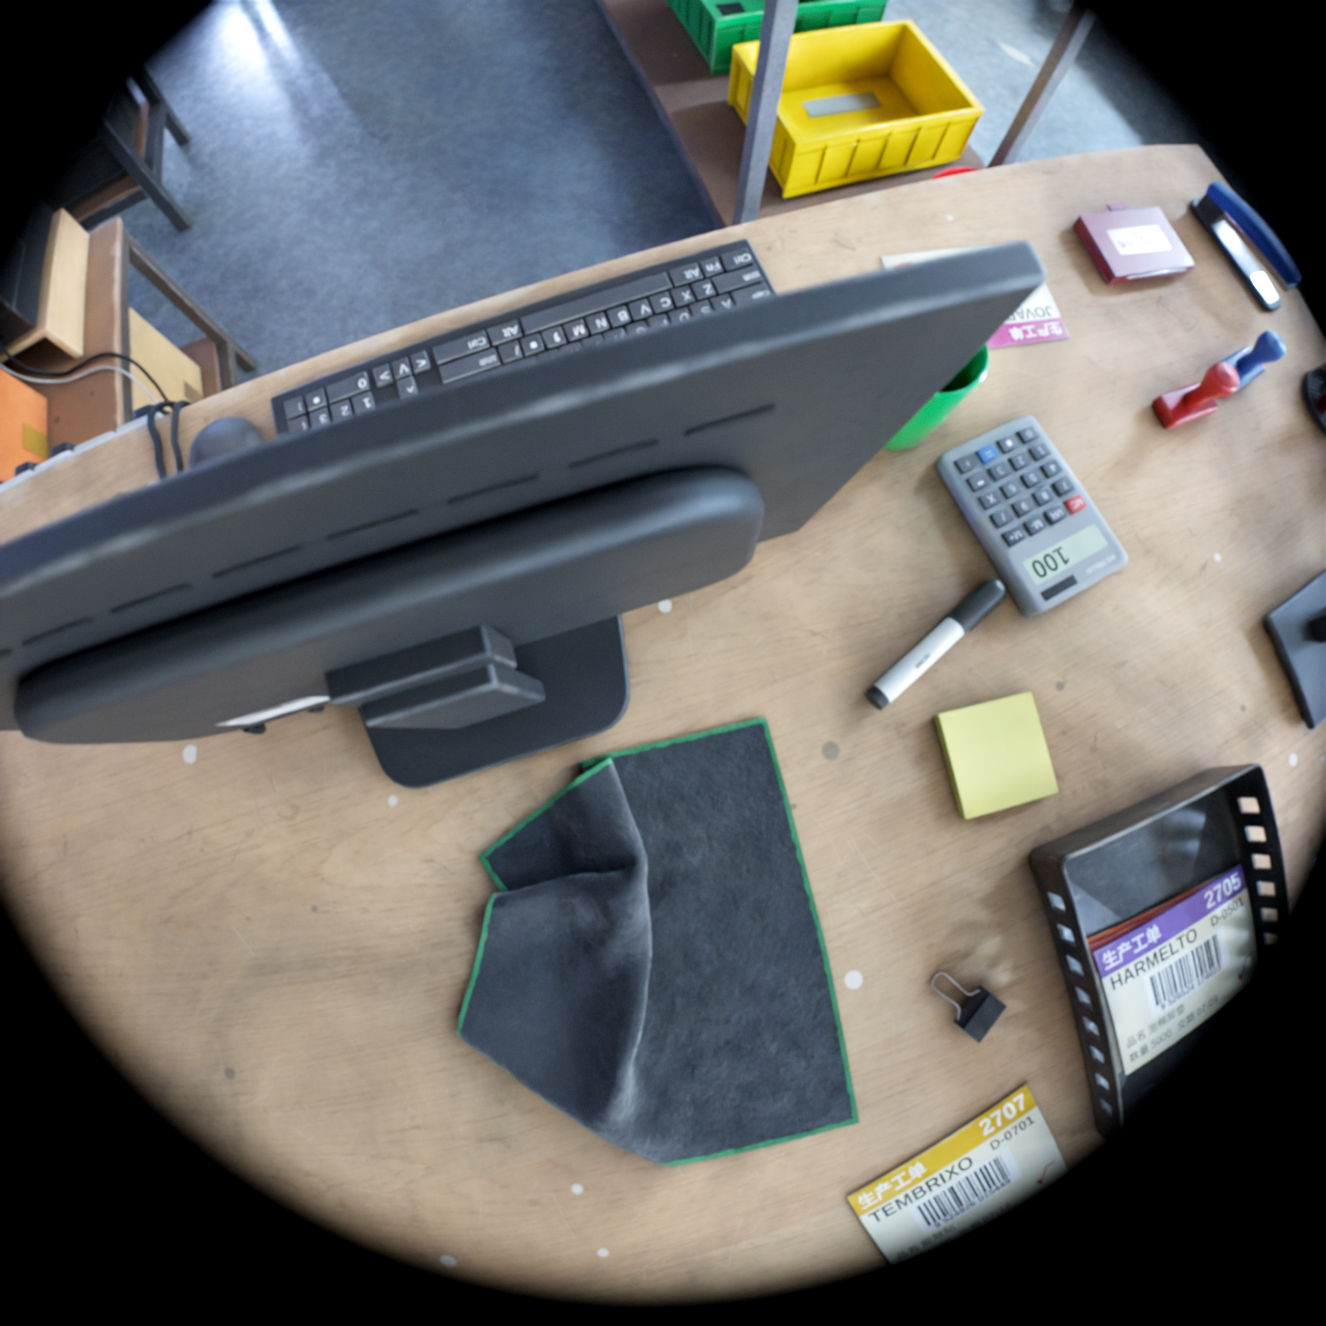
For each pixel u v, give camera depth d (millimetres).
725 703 459
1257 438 508
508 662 325
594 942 413
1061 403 515
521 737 443
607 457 199
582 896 416
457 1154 386
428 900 428
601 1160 386
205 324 1316
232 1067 397
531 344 508
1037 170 578
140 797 444
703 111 1521
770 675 463
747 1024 405
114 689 210
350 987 414
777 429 227
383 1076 399
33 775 446
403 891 430
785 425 225
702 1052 401
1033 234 558
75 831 437
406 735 444
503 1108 395
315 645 226
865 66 1502
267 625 213
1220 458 503
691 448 219
